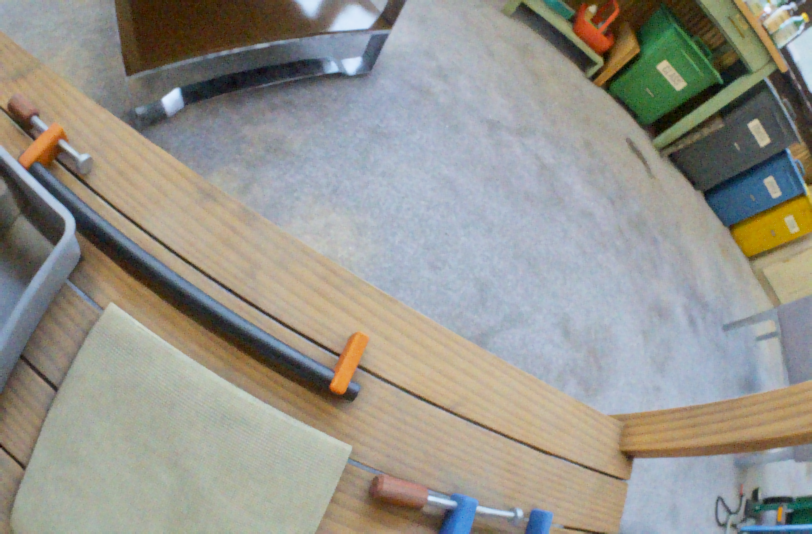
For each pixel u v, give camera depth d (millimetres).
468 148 960
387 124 864
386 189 790
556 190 1072
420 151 877
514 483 412
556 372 814
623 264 1106
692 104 1611
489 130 1033
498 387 456
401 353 416
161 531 225
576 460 466
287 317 374
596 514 444
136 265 296
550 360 820
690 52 1241
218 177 628
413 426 389
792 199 1501
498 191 948
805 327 979
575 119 1326
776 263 1785
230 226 379
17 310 190
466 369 445
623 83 1537
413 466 370
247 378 331
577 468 461
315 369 342
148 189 345
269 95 745
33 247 254
